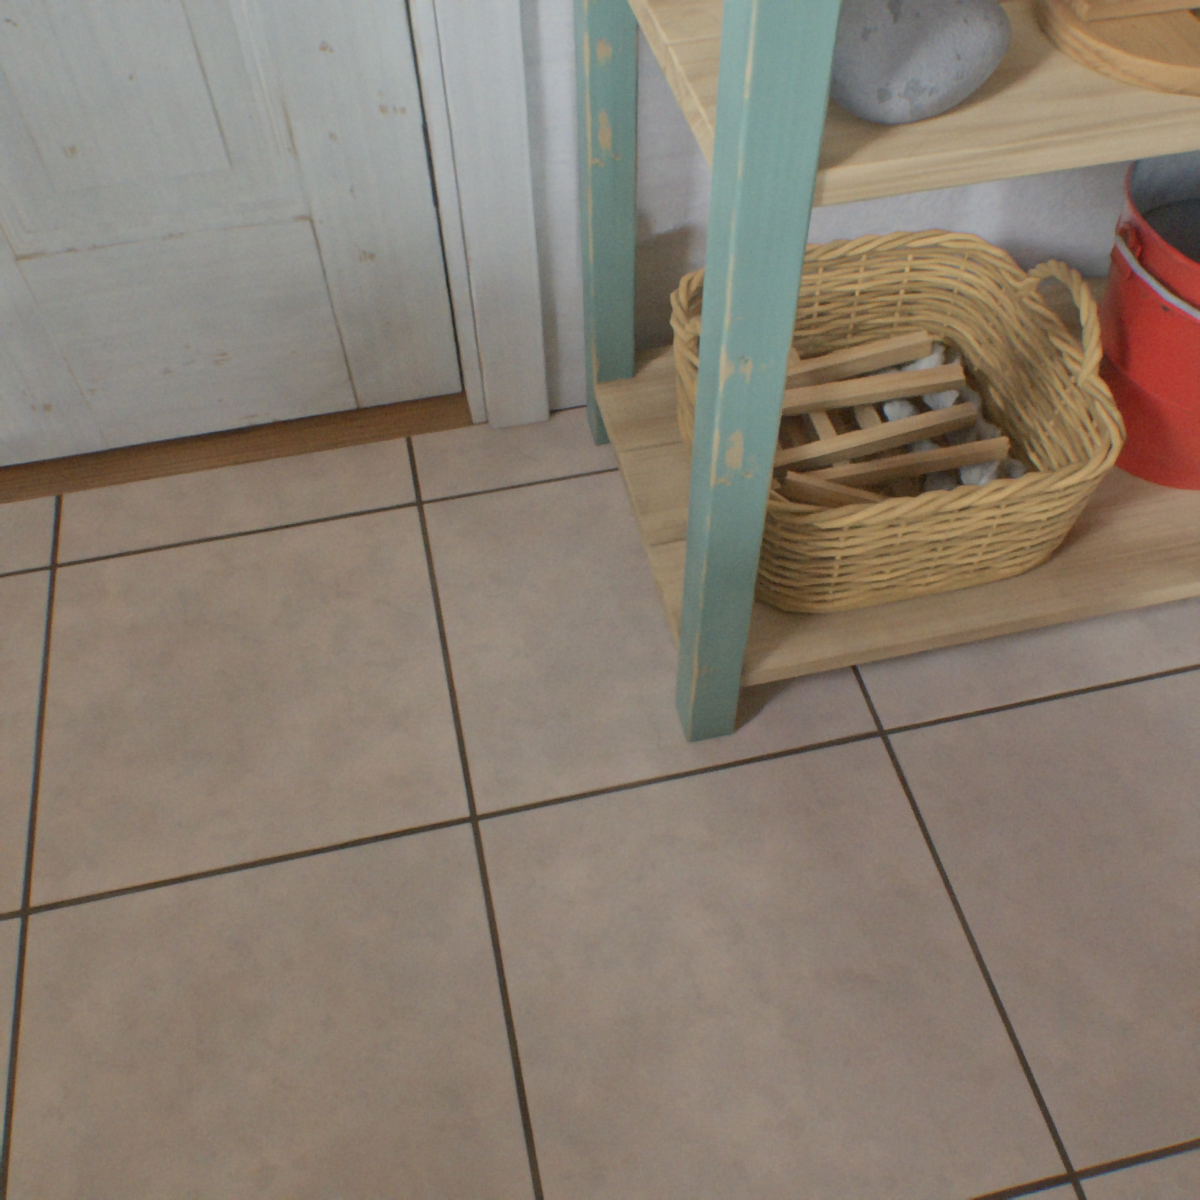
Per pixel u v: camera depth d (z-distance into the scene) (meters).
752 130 0.458
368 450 1.028
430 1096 0.698
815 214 0.950
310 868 0.788
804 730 0.849
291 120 0.824
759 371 0.562
